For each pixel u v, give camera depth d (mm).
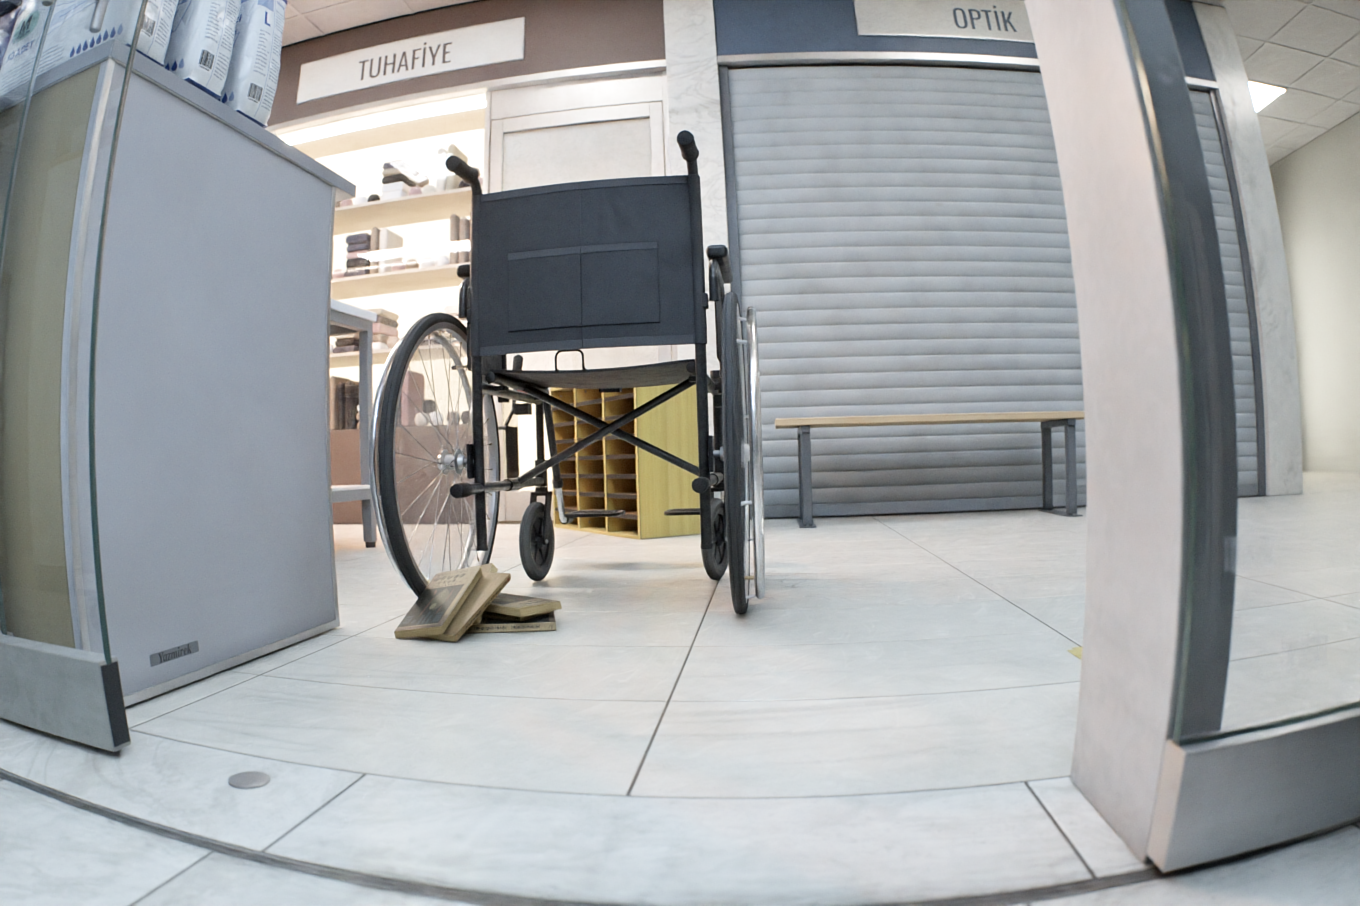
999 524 2997
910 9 3658
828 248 3791
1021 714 818
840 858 541
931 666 1063
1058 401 3639
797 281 3813
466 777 728
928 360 3725
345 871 519
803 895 491
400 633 1344
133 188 873
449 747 812
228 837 548
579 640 1346
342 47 4126
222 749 753
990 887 465
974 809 596
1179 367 443
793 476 3820
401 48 4056
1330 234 4874
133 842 505
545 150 4015
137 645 882
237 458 1142
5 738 666
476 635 1390
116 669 696
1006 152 3652
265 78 1134
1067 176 601
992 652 1104
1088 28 495
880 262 3760
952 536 2681
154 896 431
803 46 3755
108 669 683
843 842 567
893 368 3751
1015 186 3650
